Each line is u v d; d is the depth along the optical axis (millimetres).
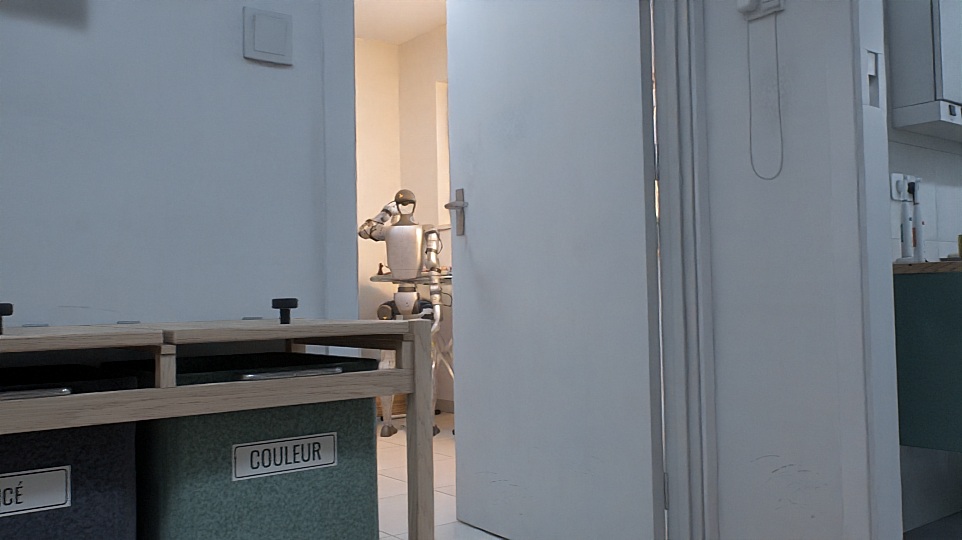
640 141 2074
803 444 1829
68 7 1181
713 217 2018
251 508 960
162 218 1248
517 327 2491
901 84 2586
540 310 2400
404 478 3455
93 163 1193
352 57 1442
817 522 1803
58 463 840
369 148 5754
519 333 2482
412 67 5783
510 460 2517
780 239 1876
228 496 944
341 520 1027
